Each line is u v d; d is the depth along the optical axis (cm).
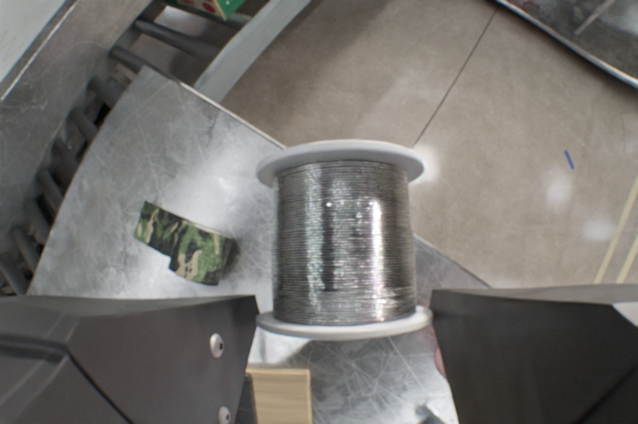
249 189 34.9
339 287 9.2
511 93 112.4
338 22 127.1
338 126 119.0
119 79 103.4
